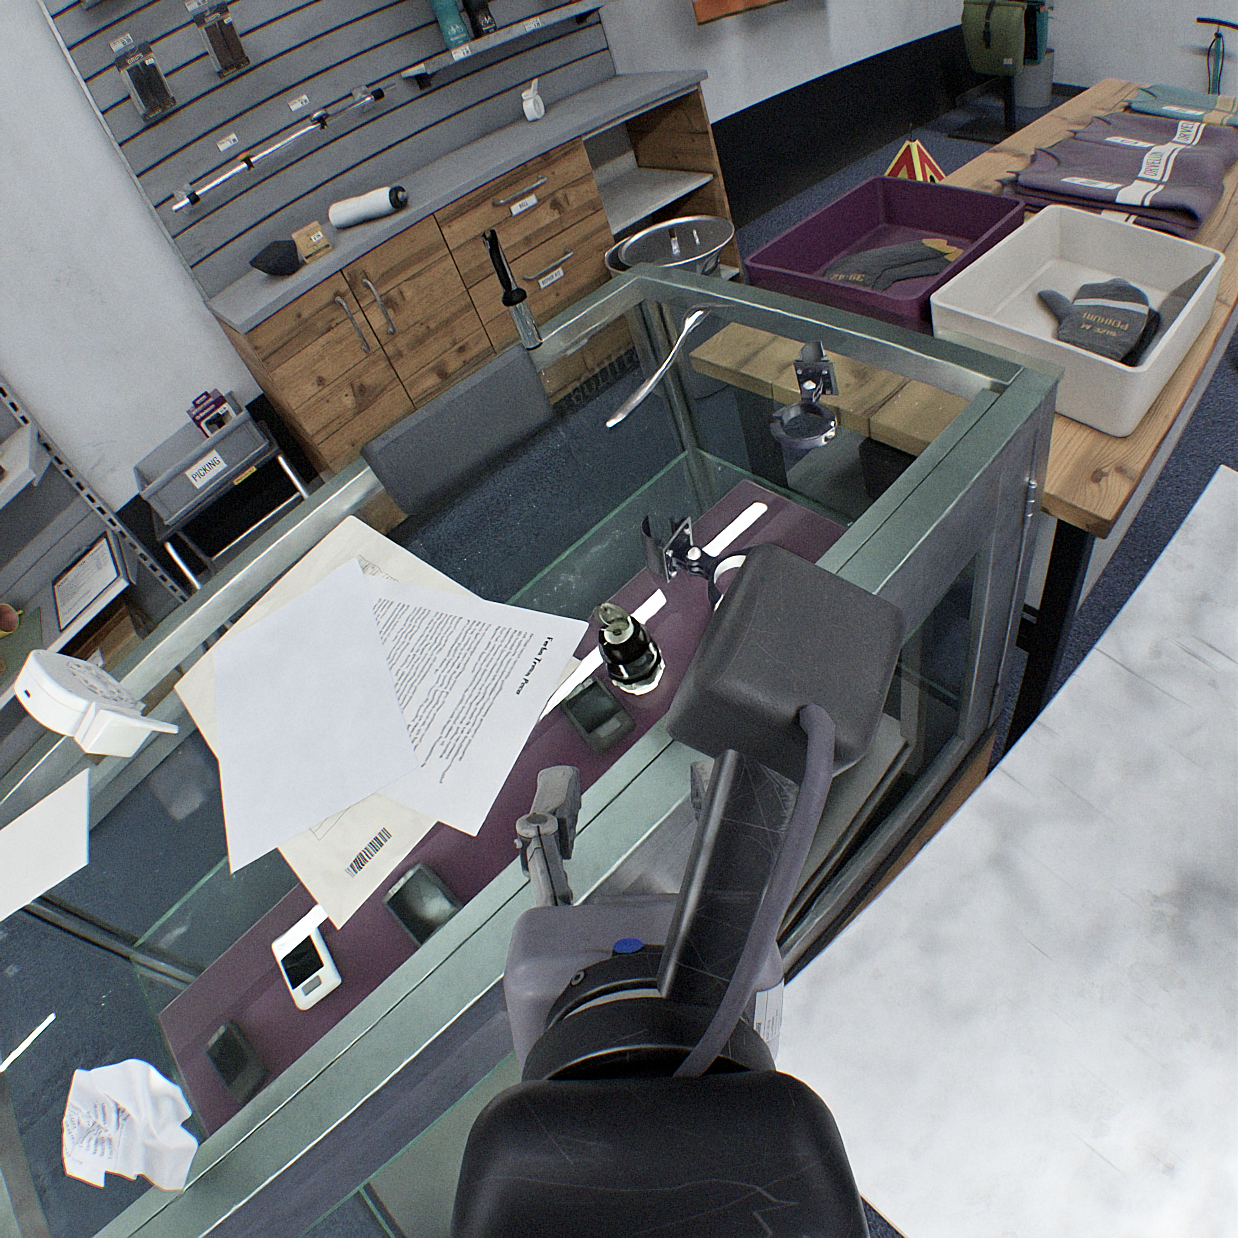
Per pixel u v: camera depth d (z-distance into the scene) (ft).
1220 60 9.164
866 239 3.646
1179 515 5.102
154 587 6.478
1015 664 4.710
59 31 3.641
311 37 5.136
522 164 5.937
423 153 6.475
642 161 8.232
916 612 1.674
